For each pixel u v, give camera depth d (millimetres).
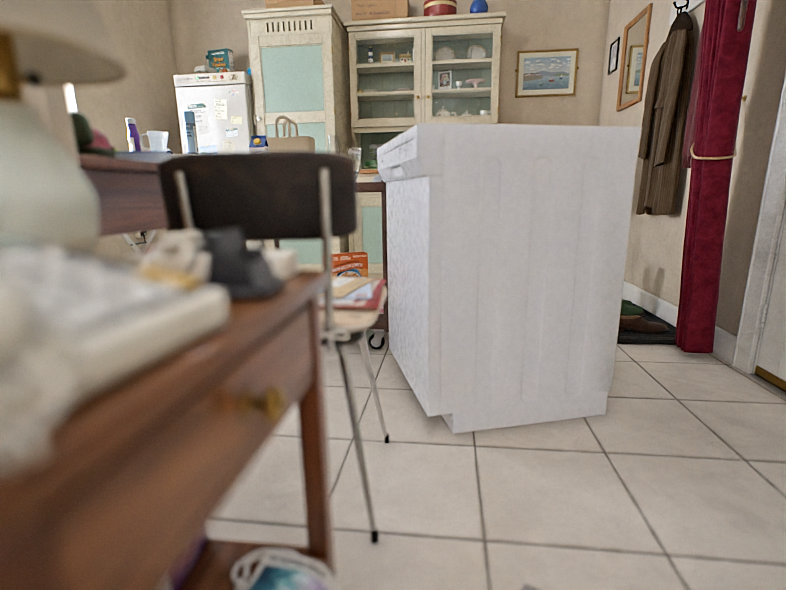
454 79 3531
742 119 1792
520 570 837
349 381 892
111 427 216
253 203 743
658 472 1122
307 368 576
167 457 286
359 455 898
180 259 564
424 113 3384
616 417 1399
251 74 3205
